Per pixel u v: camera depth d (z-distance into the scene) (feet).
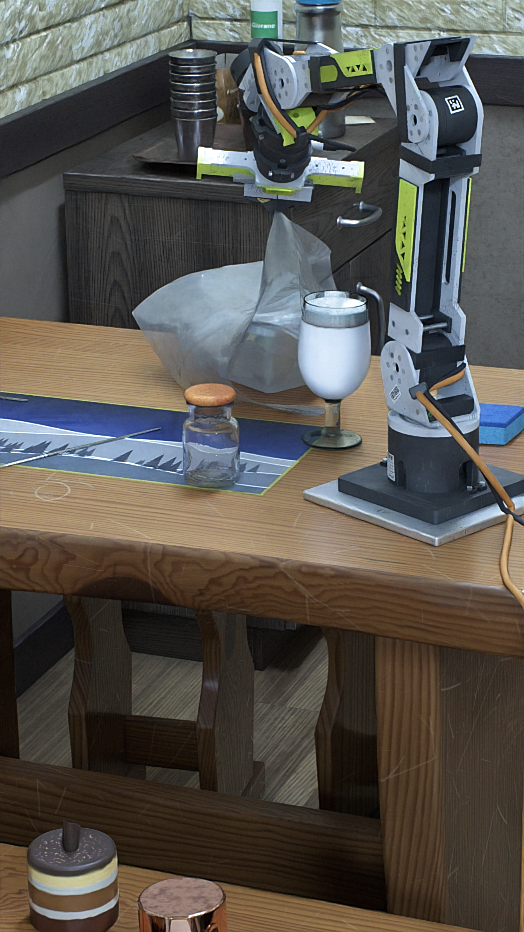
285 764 11.488
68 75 12.083
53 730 11.873
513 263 13.259
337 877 9.167
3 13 11.338
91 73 12.340
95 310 12.144
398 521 7.808
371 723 10.512
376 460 8.474
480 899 8.607
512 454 8.516
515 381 9.329
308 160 8.574
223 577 7.680
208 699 10.302
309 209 11.820
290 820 9.173
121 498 8.141
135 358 9.687
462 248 7.831
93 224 11.989
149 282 11.982
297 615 7.676
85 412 9.023
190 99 11.872
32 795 9.565
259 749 11.644
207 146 11.999
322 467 8.412
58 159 12.077
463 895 8.359
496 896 8.841
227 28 13.419
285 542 7.732
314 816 9.198
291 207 11.595
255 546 7.702
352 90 8.072
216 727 10.304
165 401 9.147
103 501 8.115
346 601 7.553
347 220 12.253
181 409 9.052
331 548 7.677
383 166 12.877
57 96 11.936
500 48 12.889
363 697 10.398
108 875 7.359
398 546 7.686
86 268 12.085
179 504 8.078
